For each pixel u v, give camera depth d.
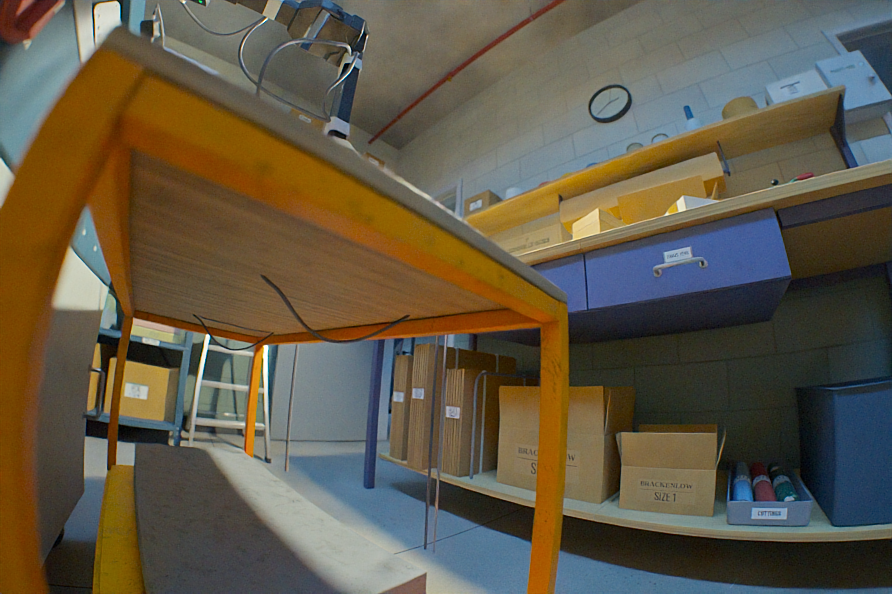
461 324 0.483
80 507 0.496
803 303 0.875
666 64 1.453
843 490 0.344
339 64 0.487
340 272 0.339
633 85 1.600
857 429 0.357
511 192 1.819
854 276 0.703
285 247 0.278
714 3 1.229
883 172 0.323
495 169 2.303
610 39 1.767
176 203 0.197
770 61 1.011
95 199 0.137
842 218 0.490
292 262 0.315
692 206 0.687
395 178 0.199
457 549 0.831
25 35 0.080
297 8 0.388
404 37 2.145
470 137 2.617
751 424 0.931
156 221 0.223
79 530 0.411
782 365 0.896
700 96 1.295
